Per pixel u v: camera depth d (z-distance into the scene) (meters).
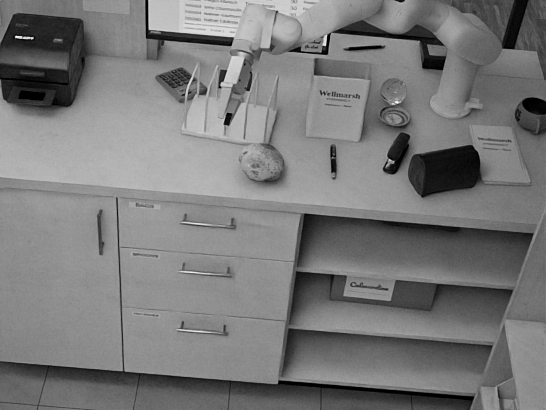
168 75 2.993
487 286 2.893
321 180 2.715
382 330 3.062
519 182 2.756
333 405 3.277
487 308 3.164
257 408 3.245
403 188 2.718
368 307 3.127
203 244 2.771
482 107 2.973
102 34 3.011
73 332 3.062
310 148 2.813
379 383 3.212
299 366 3.237
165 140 2.789
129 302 2.954
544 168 2.829
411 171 2.714
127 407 3.208
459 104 2.950
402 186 2.723
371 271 2.884
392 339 3.352
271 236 2.738
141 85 2.968
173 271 2.853
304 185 2.695
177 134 2.812
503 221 2.651
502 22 5.123
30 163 2.673
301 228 2.738
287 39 2.435
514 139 2.897
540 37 5.045
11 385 3.235
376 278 3.053
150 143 2.774
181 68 3.022
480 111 3.006
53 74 2.776
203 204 2.658
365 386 3.215
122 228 2.743
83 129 2.796
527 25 5.121
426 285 3.057
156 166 2.704
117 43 3.031
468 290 3.215
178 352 3.106
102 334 3.062
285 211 2.662
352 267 2.890
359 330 3.055
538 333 2.627
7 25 3.004
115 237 2.768
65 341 3.094
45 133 2.770
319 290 3.164
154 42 3.028
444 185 2.683
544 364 2.551
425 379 3.238
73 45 2.805
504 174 2.776
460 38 2.669
